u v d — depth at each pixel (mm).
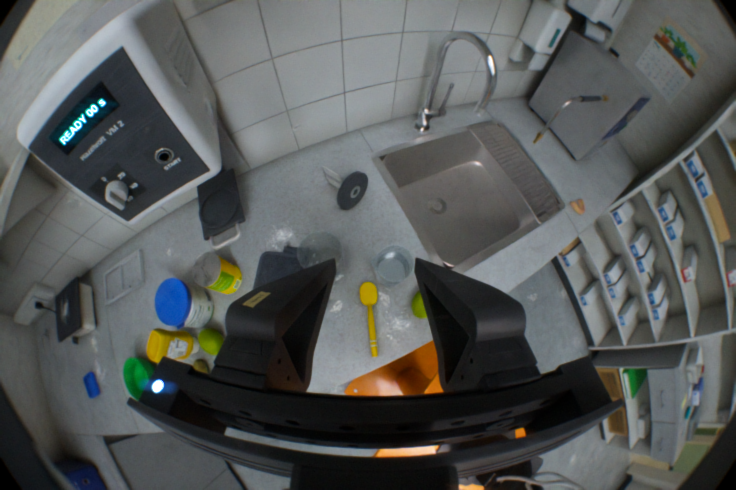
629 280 979
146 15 94
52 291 380
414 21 398
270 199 602
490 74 362
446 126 713
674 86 311
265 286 93
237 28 276
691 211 464
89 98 92
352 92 548
